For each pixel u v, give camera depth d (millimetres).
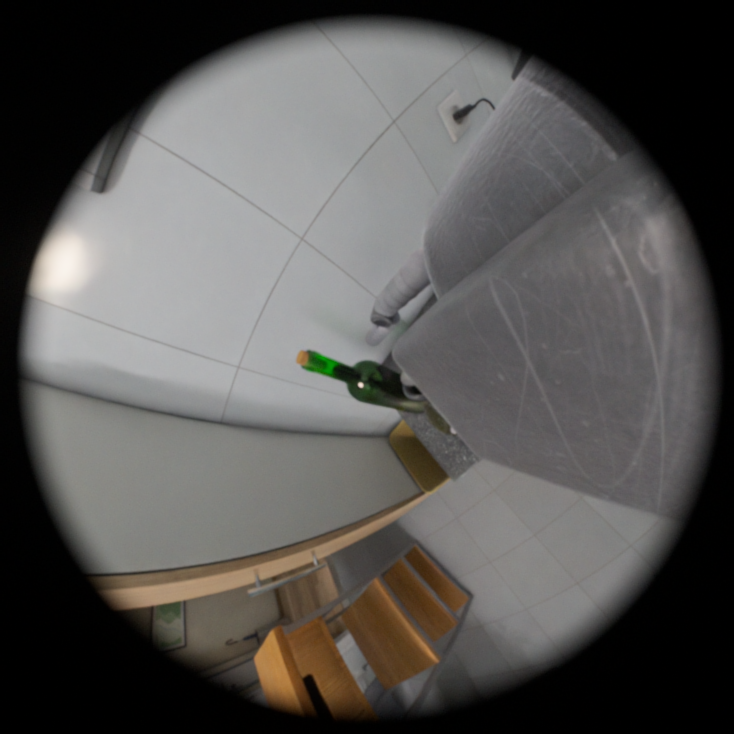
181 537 163
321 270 313
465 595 601
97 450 148
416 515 1017
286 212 229
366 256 336
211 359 296
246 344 319
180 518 181
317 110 152
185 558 146
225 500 253
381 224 309
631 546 283
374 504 463
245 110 118
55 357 121
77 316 128
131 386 226
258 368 359
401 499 539
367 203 274
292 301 320
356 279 356
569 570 402
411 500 563
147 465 198
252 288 271
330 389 501
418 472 715
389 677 335
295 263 284
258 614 1338
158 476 201
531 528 590
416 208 316
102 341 167
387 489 548
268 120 138
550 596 396
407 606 612
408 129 211
